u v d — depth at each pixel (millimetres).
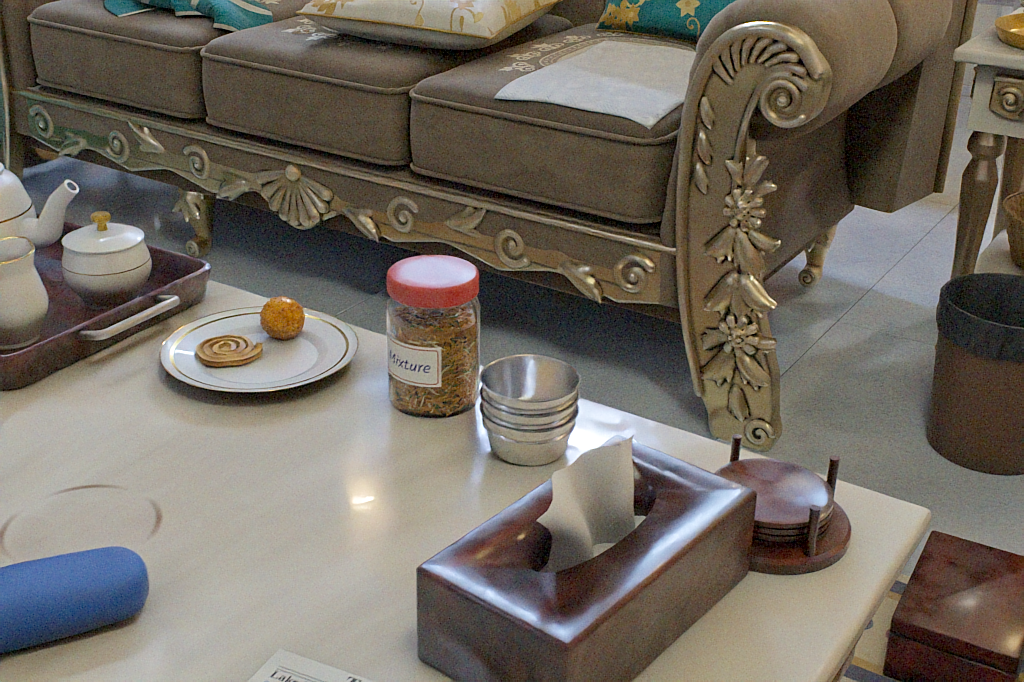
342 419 1144
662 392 2168
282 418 1144
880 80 1985
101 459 1077
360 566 945
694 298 1969
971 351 1880
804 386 2196
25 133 2789
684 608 865
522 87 2083
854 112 2420
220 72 2395
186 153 2521
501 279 2603
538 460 1072
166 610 895
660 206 2004
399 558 954
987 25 4934
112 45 2539
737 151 1834
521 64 2221
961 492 1898
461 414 1156
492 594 795
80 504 1015
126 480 1048
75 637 868
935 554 1597
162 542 969
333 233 2824
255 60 2344
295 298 2501
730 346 1945
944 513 1846
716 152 1861
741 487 912
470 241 2199
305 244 2762
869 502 1034
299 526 991
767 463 1019
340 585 924
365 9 2281
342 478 1055
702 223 1915
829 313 2474
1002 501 1878
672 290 2001
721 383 1994
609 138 1969
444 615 816
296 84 2300
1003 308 2022
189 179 2553
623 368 2247
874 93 2381
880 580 941
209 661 848
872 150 2412
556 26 2598
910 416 2106
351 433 1122
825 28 1762
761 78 1779
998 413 1894
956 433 1949
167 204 2977
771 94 1778
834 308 2496
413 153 2209
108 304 1328
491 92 2095
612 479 863
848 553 970
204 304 1367
